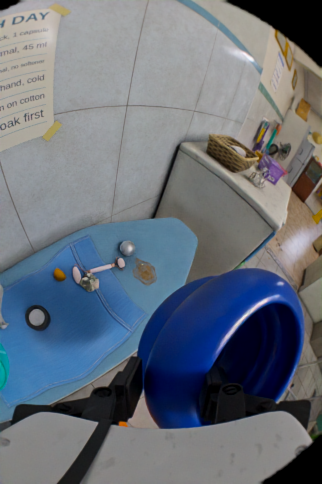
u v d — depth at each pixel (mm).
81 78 217
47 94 210
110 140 395
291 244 2041
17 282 440
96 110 302
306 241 2241
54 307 425
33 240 487
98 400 63
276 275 99
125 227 592
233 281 99
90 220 602
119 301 457
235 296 89
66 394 315
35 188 368
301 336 80
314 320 1287
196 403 70
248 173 526
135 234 581
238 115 607
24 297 423
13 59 107
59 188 417
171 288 497
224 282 102
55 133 293
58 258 498
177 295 152
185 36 169
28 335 373
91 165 426
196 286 151
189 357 81
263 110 713
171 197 728
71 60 170
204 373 75
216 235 628
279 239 2024
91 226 579
